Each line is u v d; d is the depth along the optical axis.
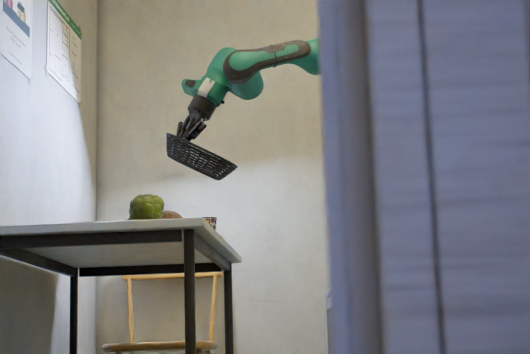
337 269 0.570
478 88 0.534
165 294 3.757
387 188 0.527
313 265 3.733
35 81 3.127
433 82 0.536
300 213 3.777
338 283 0.568
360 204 0.577
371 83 0.543
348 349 0.560
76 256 2.917
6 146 2.824
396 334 0.511
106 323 3.753
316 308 3.699
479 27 0.541
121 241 2.419
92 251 2.806
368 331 0.561
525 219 0.517
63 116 3.433
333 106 0.590
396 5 0.547
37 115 3.132
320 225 3.761
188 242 2.402
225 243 2.809
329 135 0.587
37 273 3.059
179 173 3.850
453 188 0.524
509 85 0.533
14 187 2.877
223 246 2.786
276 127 3.855
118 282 3.782
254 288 3.733
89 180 3.754
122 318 3.752
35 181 3.081
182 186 3.838
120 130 3.906
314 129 3.840
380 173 0.529
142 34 3.980
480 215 0.520
